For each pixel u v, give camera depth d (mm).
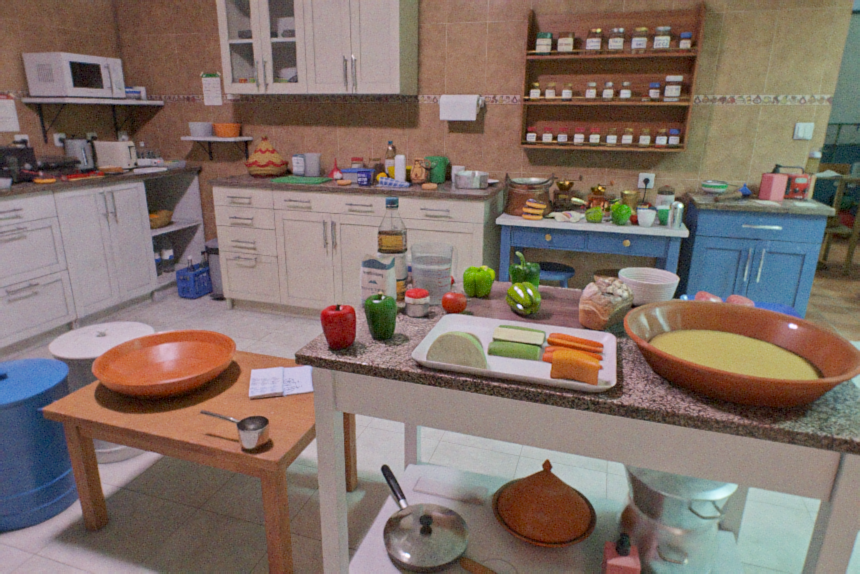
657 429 1024
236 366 1917
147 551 1702
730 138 3028
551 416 1083
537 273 1532
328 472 1286
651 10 2974
